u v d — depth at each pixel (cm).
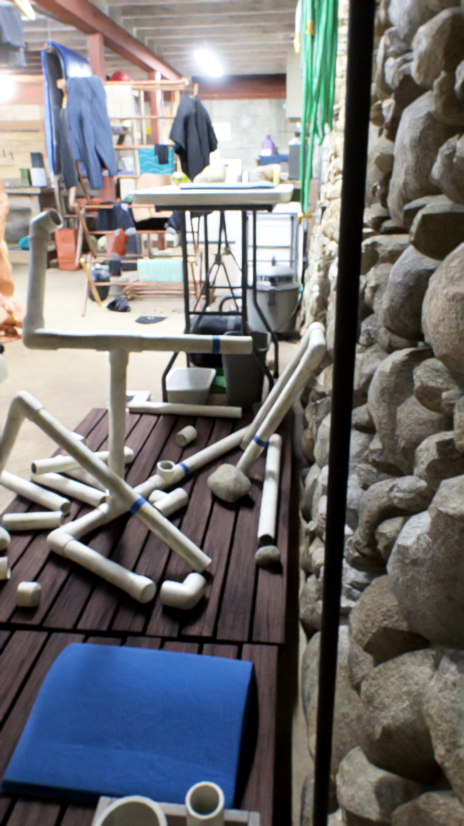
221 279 563.5
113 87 383.3
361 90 13.5
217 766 91.5
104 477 141.7
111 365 139.6
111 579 133.4
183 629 122.5
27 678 112.7
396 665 58.9
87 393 278.6
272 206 213.1
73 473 181.1
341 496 17.5
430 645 62.8
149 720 97.4
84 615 126.6
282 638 119.8
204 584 130.4
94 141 374.7
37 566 142.5
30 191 595.7
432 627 53.6
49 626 123.7
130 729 96.4
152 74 606.3
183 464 181.1
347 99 13.7
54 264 666.0
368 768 65.4
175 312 435.0
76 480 184.2
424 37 71.1
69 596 132.3
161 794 88.4
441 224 68.8
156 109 618.5
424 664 57.8
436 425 61.3
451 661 49.4
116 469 153.7
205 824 63.0
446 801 50.1
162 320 410.0
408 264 76.8
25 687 109.1
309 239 445.9
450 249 69.4
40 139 640.5
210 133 397.8
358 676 71.2
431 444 54.8
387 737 55.4
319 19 260.3
